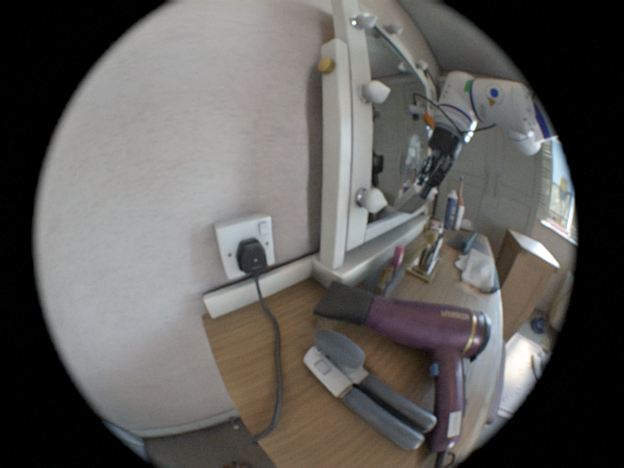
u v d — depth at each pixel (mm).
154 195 166
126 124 100
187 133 166
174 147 162
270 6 101
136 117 106
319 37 193
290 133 263
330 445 81
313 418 114
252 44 146
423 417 71
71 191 62
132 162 129
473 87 109
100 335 115
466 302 237
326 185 257
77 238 85
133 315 172
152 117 123
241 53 147
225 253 229
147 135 129
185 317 244
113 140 95
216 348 193
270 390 147
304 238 367
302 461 63
